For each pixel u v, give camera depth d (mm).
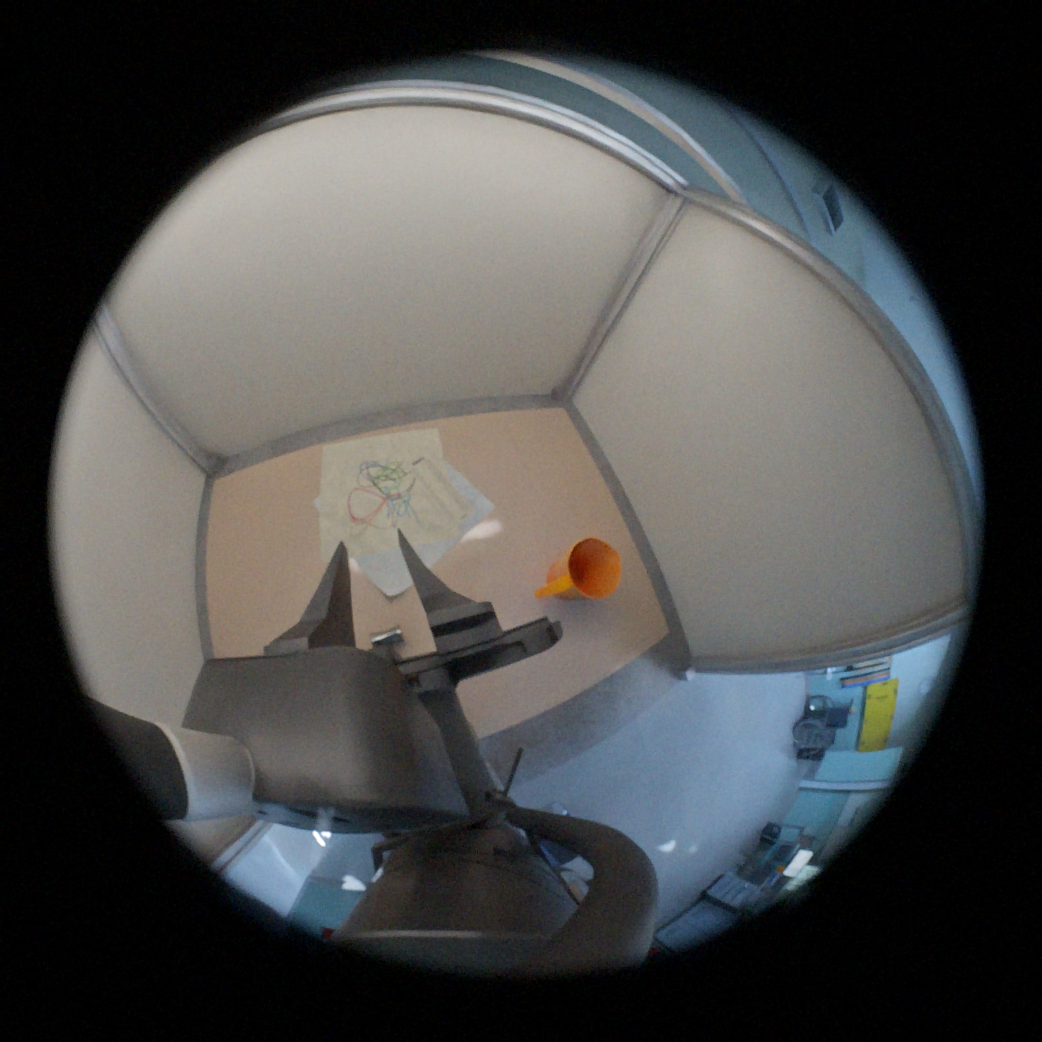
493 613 108
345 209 161
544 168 180
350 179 109
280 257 173
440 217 250
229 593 358
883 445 115
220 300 152
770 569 380
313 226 159
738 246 199
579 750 441
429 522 575
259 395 396
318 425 588
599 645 559
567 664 524
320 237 186
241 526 426
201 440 354
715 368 397
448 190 200
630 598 629
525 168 178
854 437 170
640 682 543
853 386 142
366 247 252
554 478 715
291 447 546
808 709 1533
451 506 603
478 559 572
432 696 83
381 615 469
